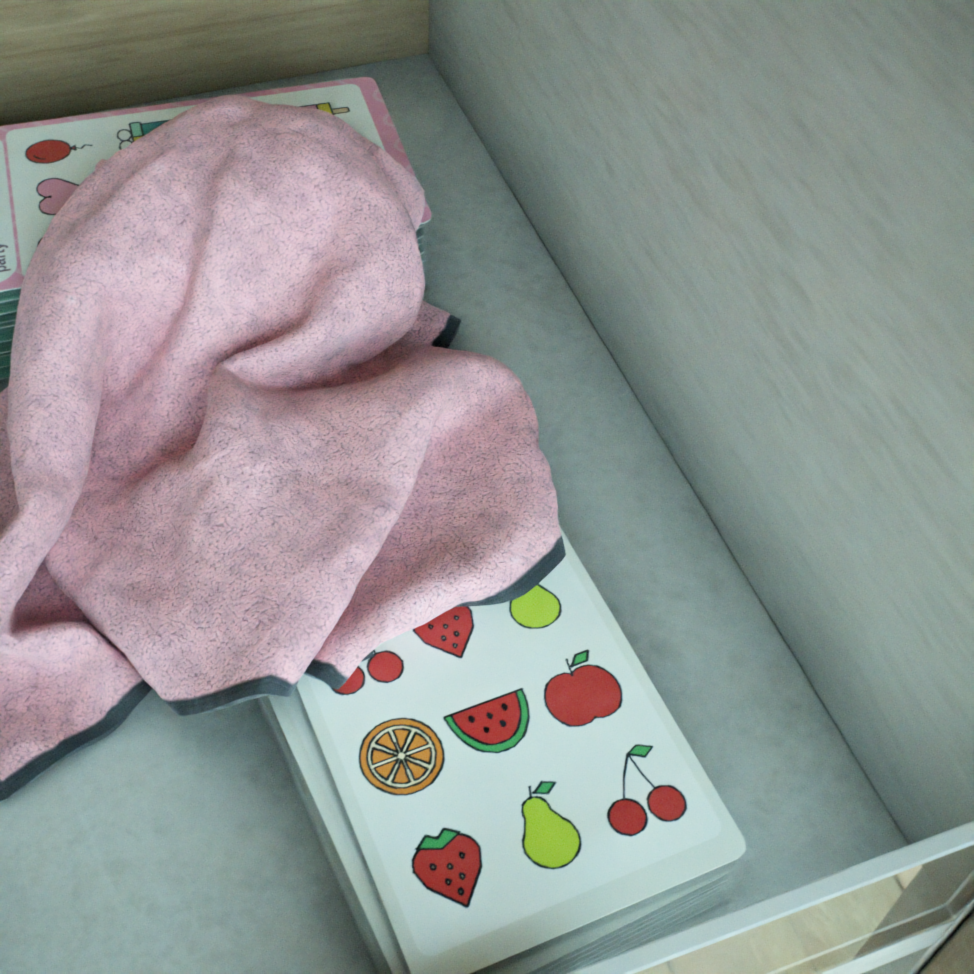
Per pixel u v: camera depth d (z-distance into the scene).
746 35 0.345
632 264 0.452
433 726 0.359
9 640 0.376
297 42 0.584
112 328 0.444
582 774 0.351
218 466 0.390
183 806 0.369
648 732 0.360
